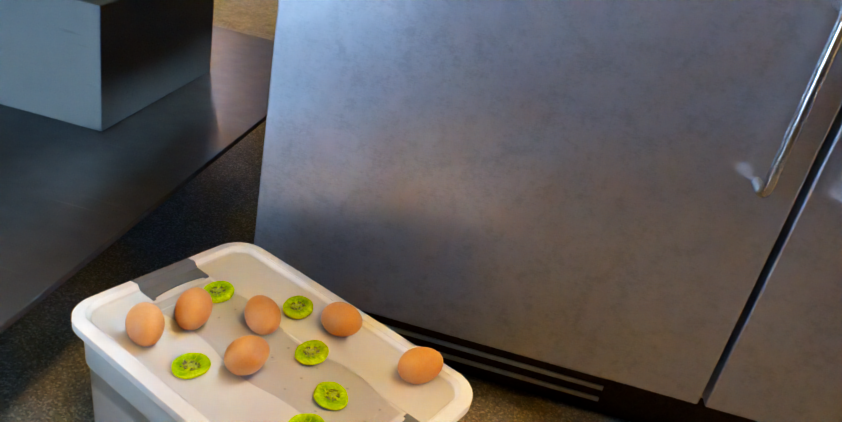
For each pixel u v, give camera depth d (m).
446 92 1.005
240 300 0.983
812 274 1.008
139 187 1.190
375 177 1.082
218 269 1.029
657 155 0.982
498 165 1.035
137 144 1.323
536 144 1.010
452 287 1.135
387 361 0.923
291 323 0.958
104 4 1.247
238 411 0.805
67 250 1.005
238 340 0.844
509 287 1.115
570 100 0.975
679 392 1.132
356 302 1.184
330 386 0.860
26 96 1.344
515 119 1.001
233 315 0.954
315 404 0.840
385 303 1.173
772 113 0.930
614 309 1.094
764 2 0.878
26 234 1.020
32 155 1.218
